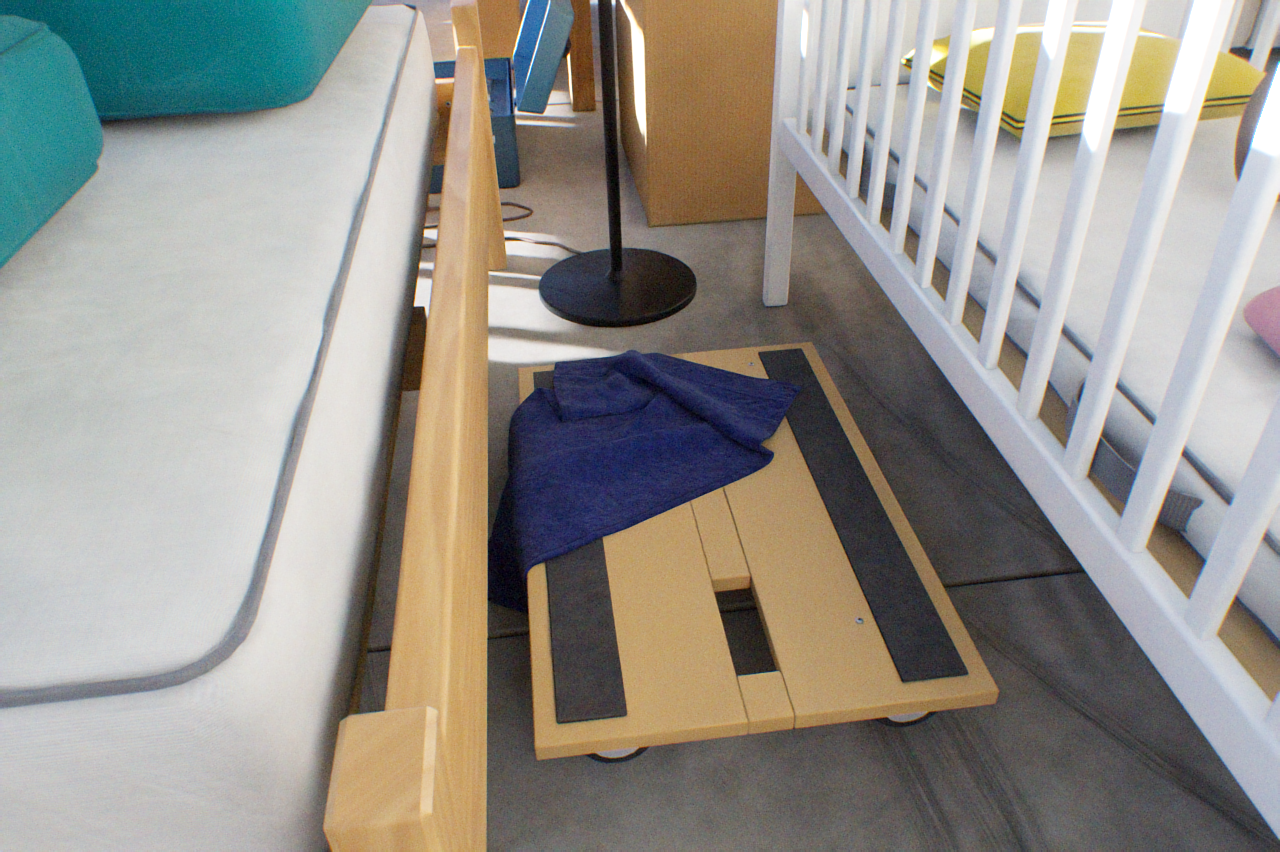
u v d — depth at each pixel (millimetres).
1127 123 1125
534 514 1026
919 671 842
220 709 422
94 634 430
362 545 644
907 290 1015
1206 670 590
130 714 415
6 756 417
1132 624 664
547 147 2322
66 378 607
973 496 1222
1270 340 746
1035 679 985
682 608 917
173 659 422
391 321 852
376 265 807
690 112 1796
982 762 908
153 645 425
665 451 1100
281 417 574
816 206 1938
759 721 812
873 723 947
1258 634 629
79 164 779
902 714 831
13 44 726
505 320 1631
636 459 1089
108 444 547
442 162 1673
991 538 1158
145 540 484
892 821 861
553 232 1918
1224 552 571
